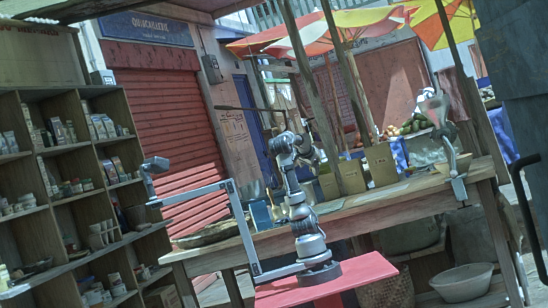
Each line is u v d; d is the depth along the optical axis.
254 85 10.473
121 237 4.913
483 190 3.041
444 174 3.185
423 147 8.959
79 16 5.639
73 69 5.724
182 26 8.279
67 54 5.697
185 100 8.064
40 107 5.052
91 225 4.743
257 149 9.948
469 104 3.640
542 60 0.795
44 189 4.289
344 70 5.224
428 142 8.940
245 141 9.336
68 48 5.738
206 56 8.647
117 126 5.500
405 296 3.351
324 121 3.857
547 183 0.942
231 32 10.151
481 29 0.960
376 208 3.124
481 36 0.969
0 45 4.852
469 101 3.638
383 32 7.684
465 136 8.013
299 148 3.187
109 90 5.612
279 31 8.311
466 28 12.185
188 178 7.536
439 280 3.492
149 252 5.732
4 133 4.192
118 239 4.915
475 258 3.749
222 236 3.365
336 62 14.217
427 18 11.764
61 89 4.829
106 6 5.486
